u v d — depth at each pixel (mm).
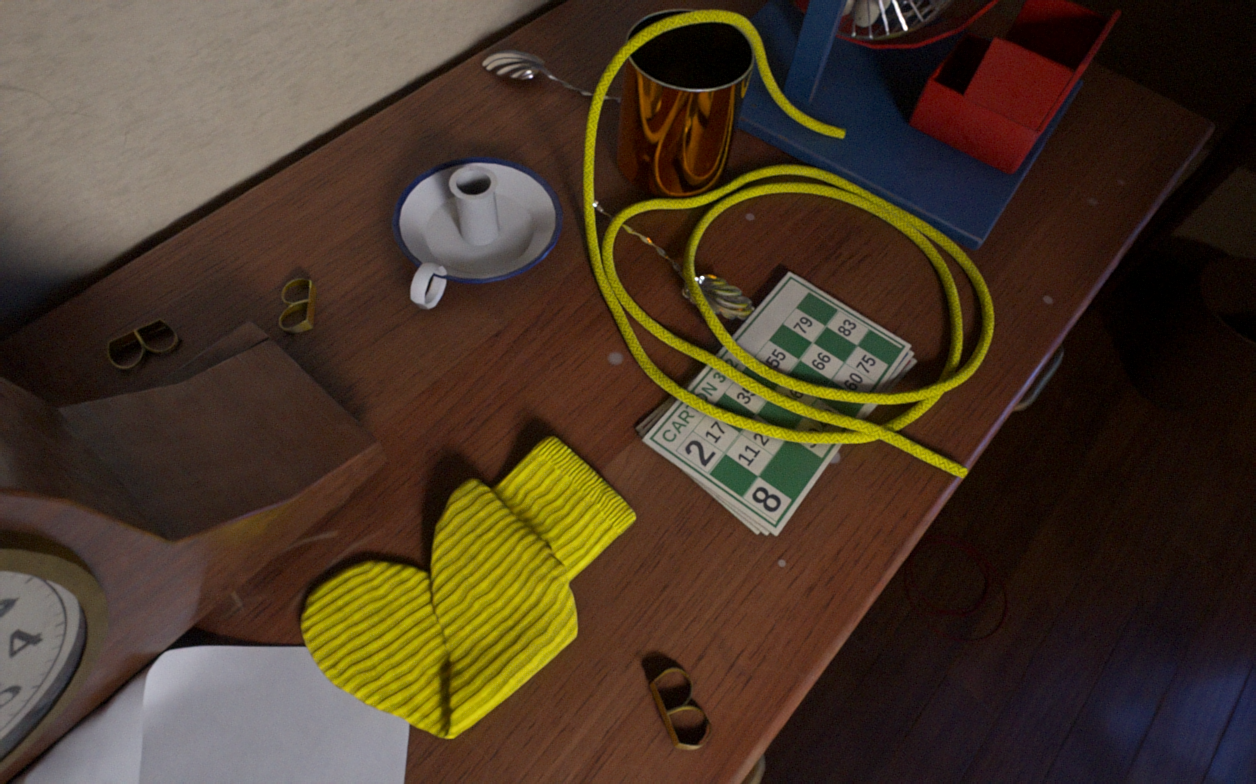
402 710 359
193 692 360
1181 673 1311
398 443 433
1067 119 609
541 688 372
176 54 449
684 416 446
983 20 669
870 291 508
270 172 553
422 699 362
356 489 417
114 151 456
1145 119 615
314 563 396
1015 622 1340
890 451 449
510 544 387
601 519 408
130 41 425
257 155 535
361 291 484
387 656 371
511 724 363
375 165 539
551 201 512
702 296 472
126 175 471
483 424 442
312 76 529
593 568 403
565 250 510
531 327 477
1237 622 1363
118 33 418
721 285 492
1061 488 1477
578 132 567
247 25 471
